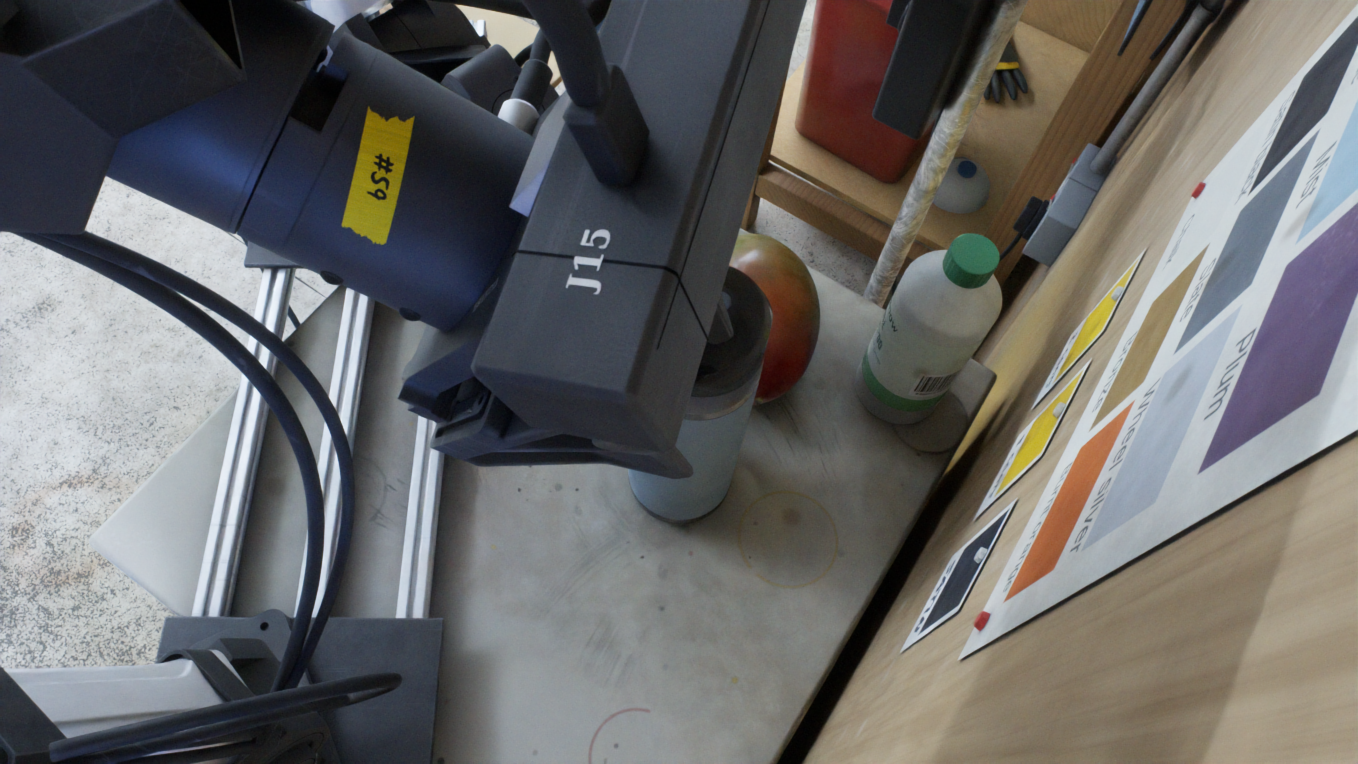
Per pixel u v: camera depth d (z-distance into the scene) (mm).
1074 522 339
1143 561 251
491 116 237
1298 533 178
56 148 167
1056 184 1396
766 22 175
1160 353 365
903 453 768
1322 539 169
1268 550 186
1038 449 503
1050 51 1945
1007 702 292
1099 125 1278
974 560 490
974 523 573
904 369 703
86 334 1798
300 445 369
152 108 171
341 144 209
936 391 725
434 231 221
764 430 773
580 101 145
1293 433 204
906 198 1009
